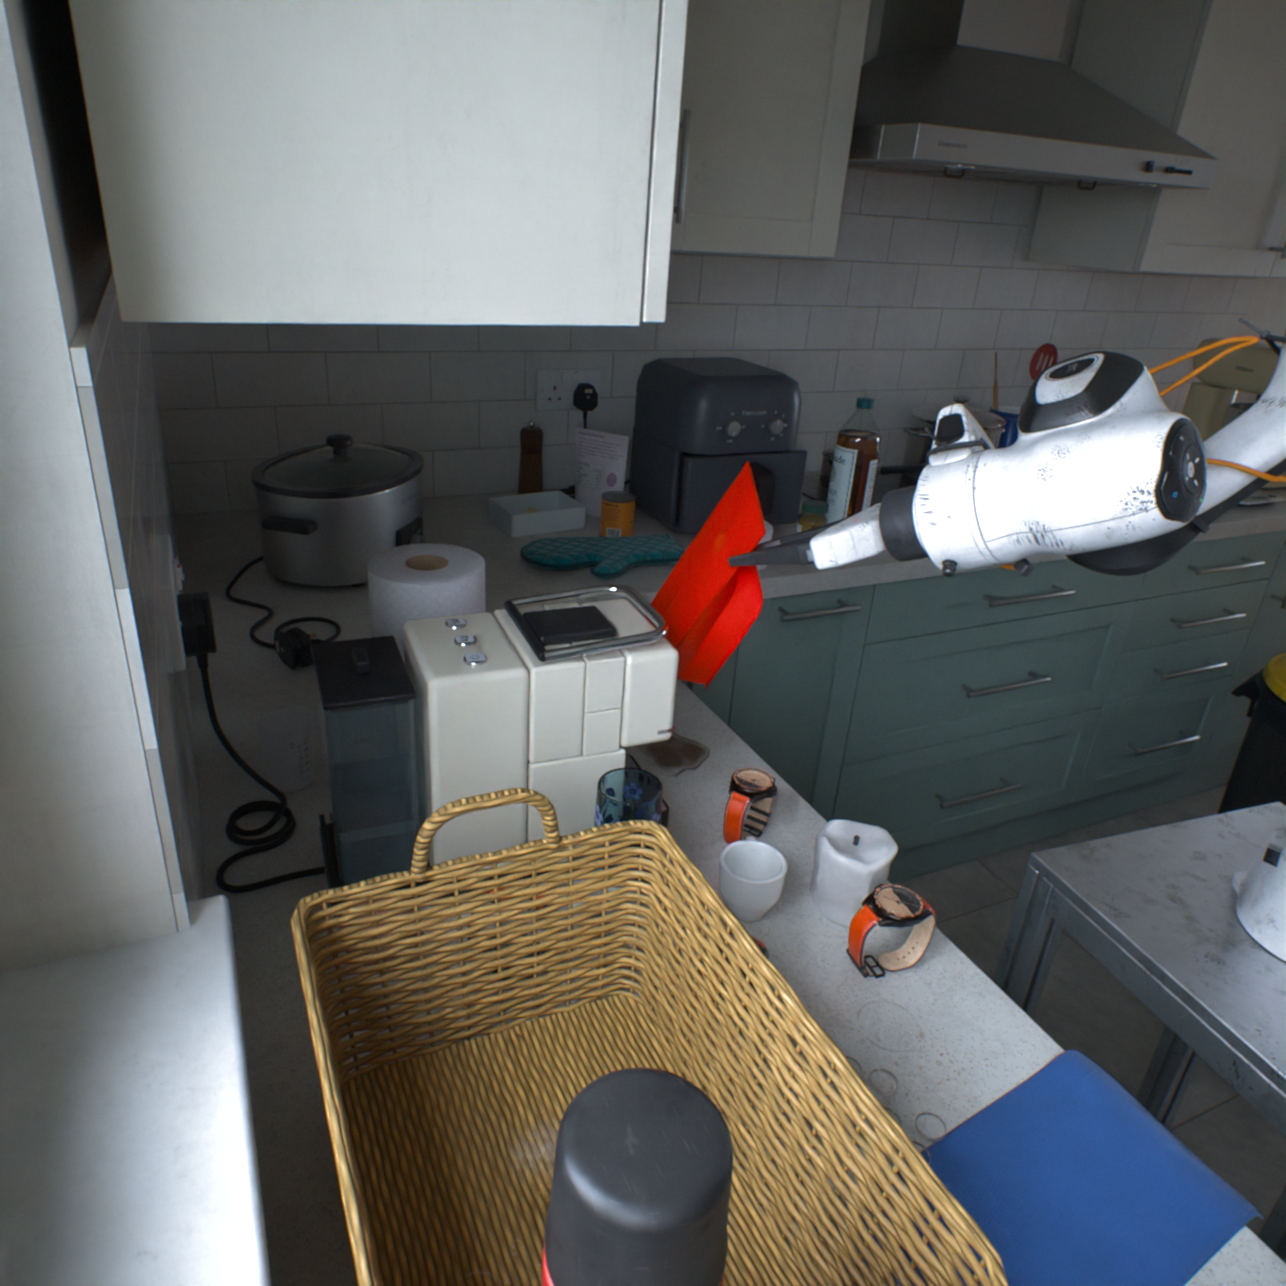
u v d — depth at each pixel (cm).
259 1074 68.3
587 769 85.6
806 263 212.8
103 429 46.6
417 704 83.0
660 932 71.5
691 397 172.4
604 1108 36.8
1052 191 228.3
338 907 62.3
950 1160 65.2
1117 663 226.6
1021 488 65.4
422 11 50.2
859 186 210.5
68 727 49.8
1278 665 228.4
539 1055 70.5
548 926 70.8
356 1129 64.1
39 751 49.7
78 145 67.9
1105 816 262.8
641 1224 33.1
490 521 185.9
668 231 61.1
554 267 58.8
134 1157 44.3
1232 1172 166.7
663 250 61.5
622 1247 33.5
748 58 155.3
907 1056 73.4
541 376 196.2
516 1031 72.3
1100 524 62.8
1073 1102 70.2
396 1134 63.9
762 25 154.1
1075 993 203.5
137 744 51.8
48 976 53.9
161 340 165.1
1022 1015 77.9
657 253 61.4
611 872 71.2
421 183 53.6
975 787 223.8
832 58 161.1
